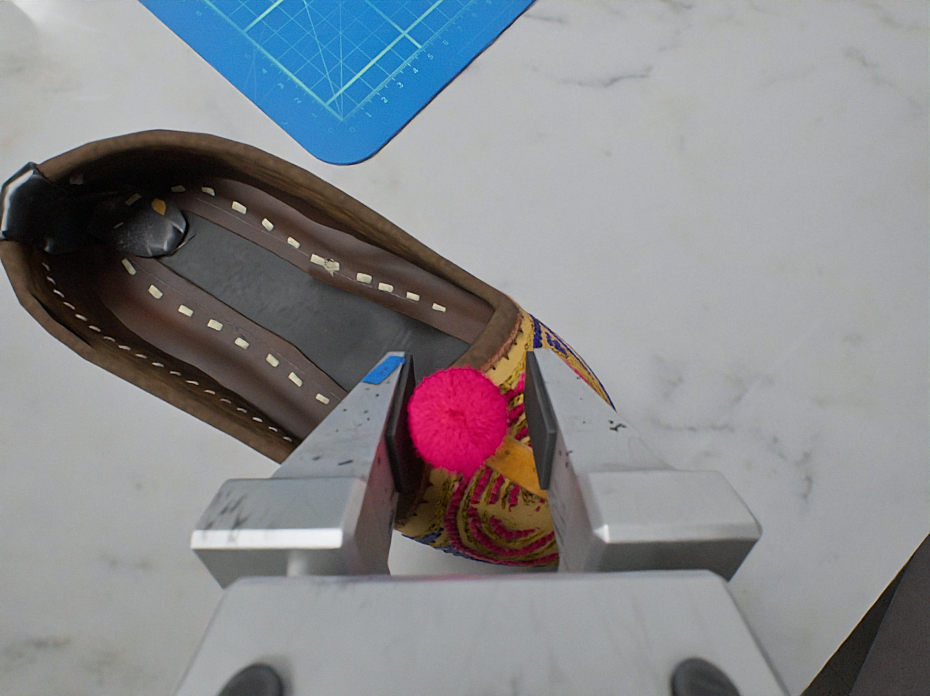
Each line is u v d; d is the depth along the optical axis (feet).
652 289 0.532
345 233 0.442
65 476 0.457
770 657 0.486
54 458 0.459
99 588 0.446
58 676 0.433
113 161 0.379
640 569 0.182
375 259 0.454
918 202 0.576
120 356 0.359
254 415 0.395
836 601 0.499
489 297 0.405
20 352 0.470
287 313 0.463
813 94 0.585
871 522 0.514
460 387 0.277
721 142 0.565
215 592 0.453
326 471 0.217
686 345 0.526
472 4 0.557
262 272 0.466
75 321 0.359
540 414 0.281
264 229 0.466
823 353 0.538
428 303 0.478
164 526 0.458
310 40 0.535
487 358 0.353
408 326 0.481
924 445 0.532
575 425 0.247
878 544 0.511
